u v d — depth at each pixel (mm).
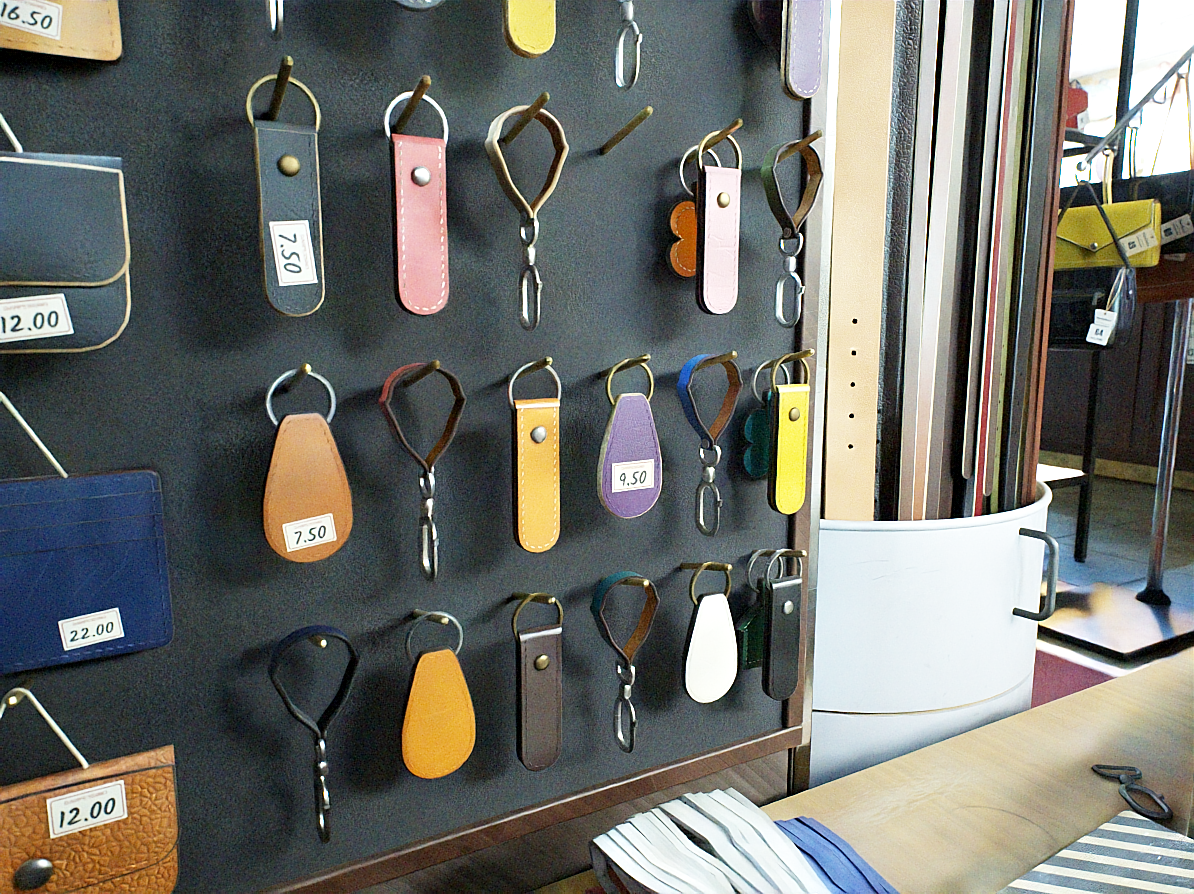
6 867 295
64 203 278
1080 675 1505
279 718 369
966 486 716
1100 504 2864
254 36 328
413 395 378
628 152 414
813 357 485
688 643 440
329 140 346
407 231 338
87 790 306
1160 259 1655
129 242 317
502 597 414
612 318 423
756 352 471
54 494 308
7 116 294
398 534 384
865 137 627
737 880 350
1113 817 492
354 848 395
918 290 645
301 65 337
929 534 654
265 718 366
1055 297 1560
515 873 455
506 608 416
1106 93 7668
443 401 386
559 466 386
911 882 436
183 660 347
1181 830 480
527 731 398
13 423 307
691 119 429
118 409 323
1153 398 3136
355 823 393
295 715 345
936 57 656
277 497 328
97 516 315
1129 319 1489
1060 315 1556
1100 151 1531
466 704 381
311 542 337
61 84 300
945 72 623
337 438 364
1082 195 1650
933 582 662
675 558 463
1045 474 2153
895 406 682
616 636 451
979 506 696
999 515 673
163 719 346
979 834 476
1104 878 400
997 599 688
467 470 396
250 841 370
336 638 377
